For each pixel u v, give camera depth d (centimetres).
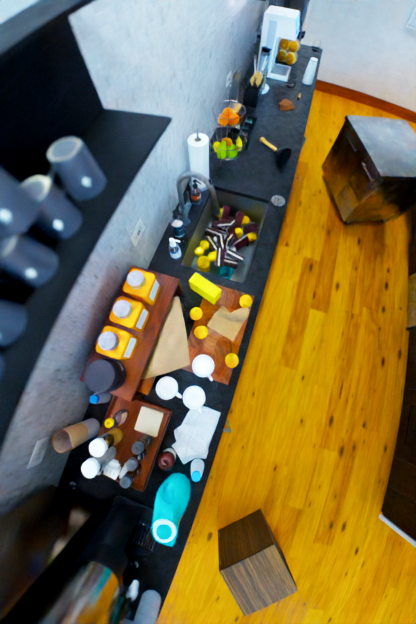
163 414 94.7
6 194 26.0
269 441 168.8
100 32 40.2
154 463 90.4
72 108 43.4
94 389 69.6
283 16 122.2
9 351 34.4
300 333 192.7
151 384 87.4
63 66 36.6
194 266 141.4
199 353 103.2
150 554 79.7
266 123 148.4
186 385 99.5
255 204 134.9
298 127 147.3
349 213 201.2
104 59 45.2
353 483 157.8
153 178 91.0
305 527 149.9
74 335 73.7
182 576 140.8
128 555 79.5
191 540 148.9
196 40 78.8
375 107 286.8
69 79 39.3
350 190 204.0
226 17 93.7
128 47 49.9
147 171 84.6
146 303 86.9
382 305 198.9
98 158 46.2
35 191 32.9
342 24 208.4
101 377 70.7
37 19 22.0
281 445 167.8
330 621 124.8
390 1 168.1
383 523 147.4
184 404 97.2
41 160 41.8
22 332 35.3
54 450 79.3
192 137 104.5
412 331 180.9
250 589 108.1
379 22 190.2
